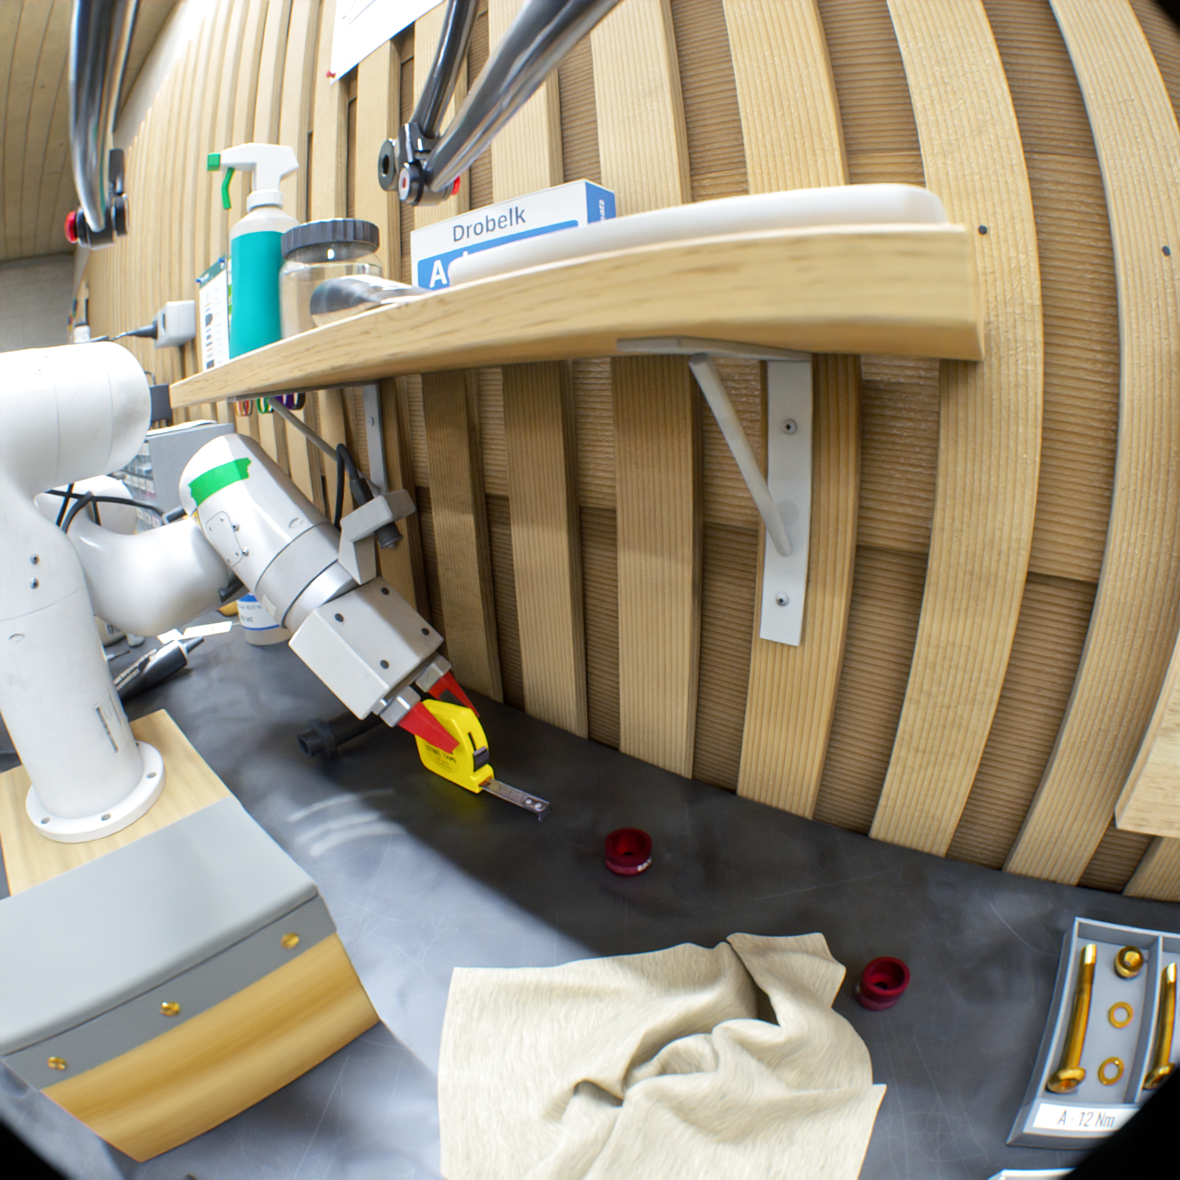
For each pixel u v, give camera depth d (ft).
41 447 0.840
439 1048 0.629
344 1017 0.612
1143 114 0.382
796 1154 0.408
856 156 0.778
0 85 3.090
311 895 0.567
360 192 1.563
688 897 0.918
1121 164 0.452
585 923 0.878
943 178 0.663
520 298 0.555
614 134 1.004
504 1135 0.481
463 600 1.658
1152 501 0.570
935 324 0.332
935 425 0.833
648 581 1.233
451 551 1.640
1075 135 0.517
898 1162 0.348
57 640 0.886
